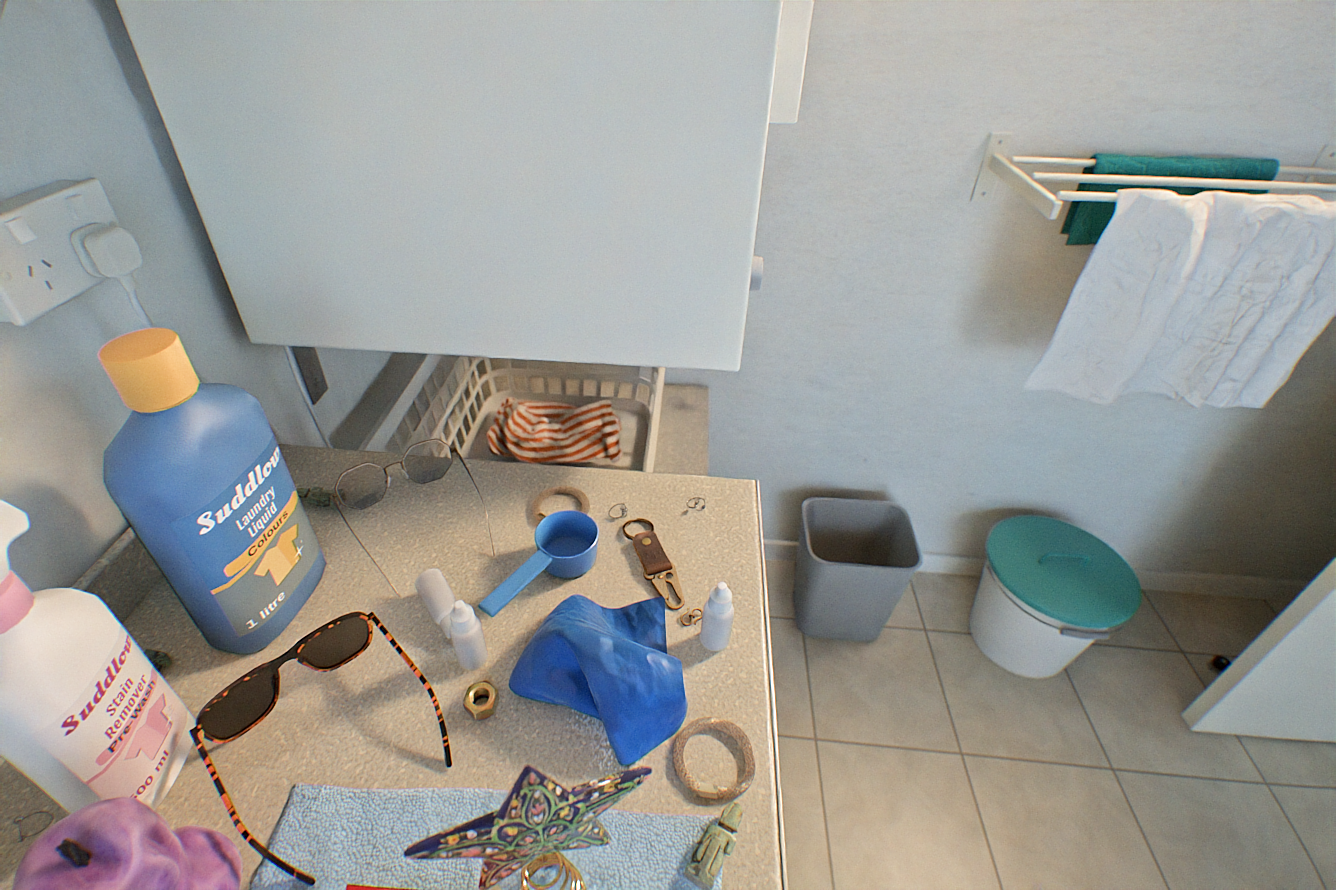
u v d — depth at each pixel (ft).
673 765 1.527
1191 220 2.870
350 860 1.363
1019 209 3.818
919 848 3.946
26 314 1.484
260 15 1.682
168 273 2.025
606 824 1.419
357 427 3.297
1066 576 4.501
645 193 1.855
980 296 4.168
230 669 1.725
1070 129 3.534
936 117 3.576
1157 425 4.589
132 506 1.414
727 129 1.727
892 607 4.809
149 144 1.920
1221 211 2.905
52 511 1.695
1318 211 2.839
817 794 4.203
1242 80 3.307
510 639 1.805
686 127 1.735
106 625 1.295
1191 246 2.931
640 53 1.640
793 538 5.672
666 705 1.508
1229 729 4.441
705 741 1.574
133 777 1.362
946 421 4.771
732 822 1.388
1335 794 4.157
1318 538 5.034
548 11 1.606
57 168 1.647
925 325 4.333
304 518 1.853
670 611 1.881
